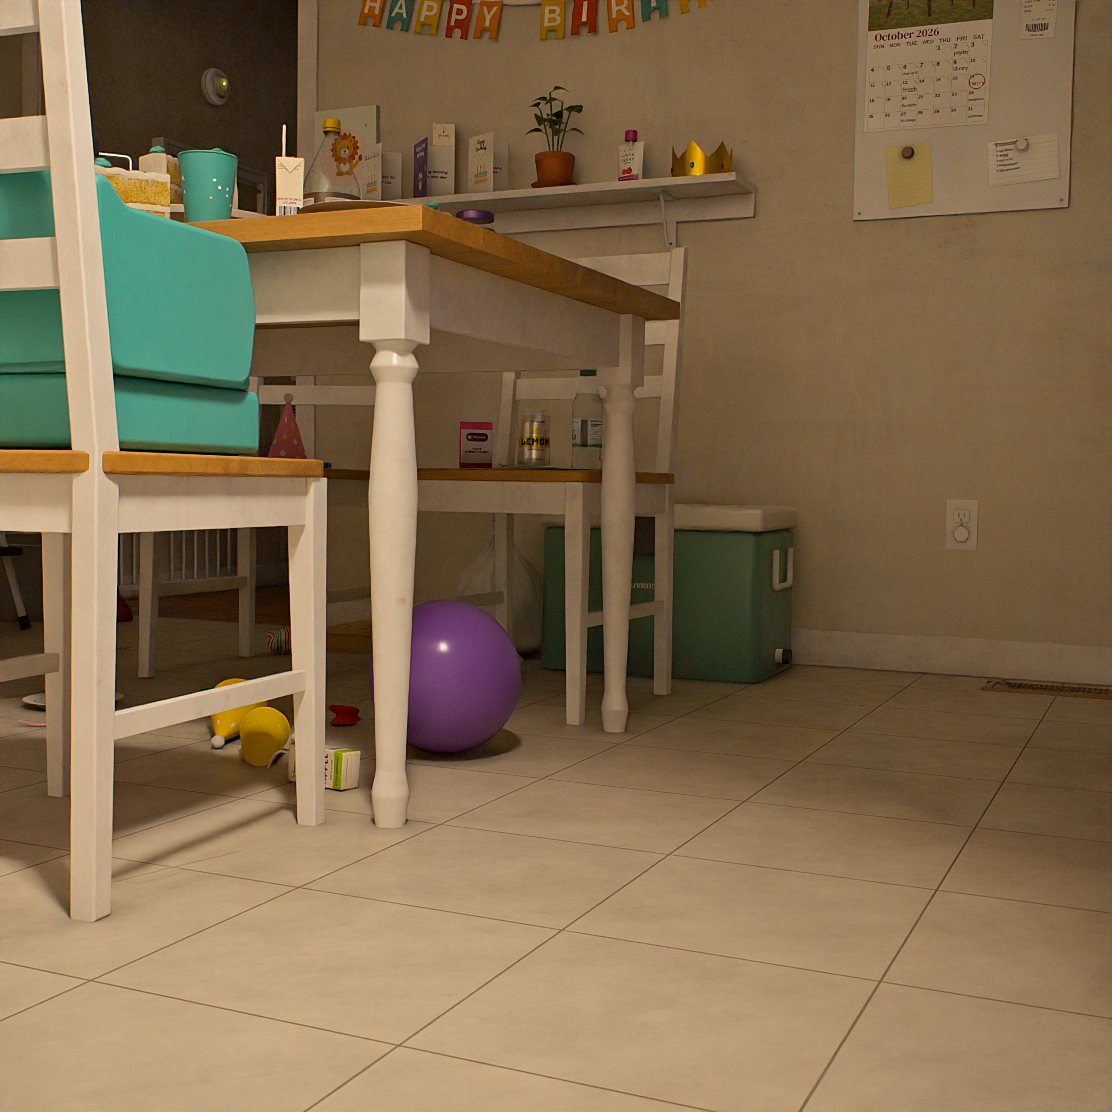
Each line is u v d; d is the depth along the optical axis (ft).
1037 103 10.078
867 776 6.760
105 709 4.382
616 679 7.834
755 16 10.955
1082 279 10.036
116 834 5.443
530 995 3.803
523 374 11.918
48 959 4.026
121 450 4.735
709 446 11.253
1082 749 7.556
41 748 7.132
